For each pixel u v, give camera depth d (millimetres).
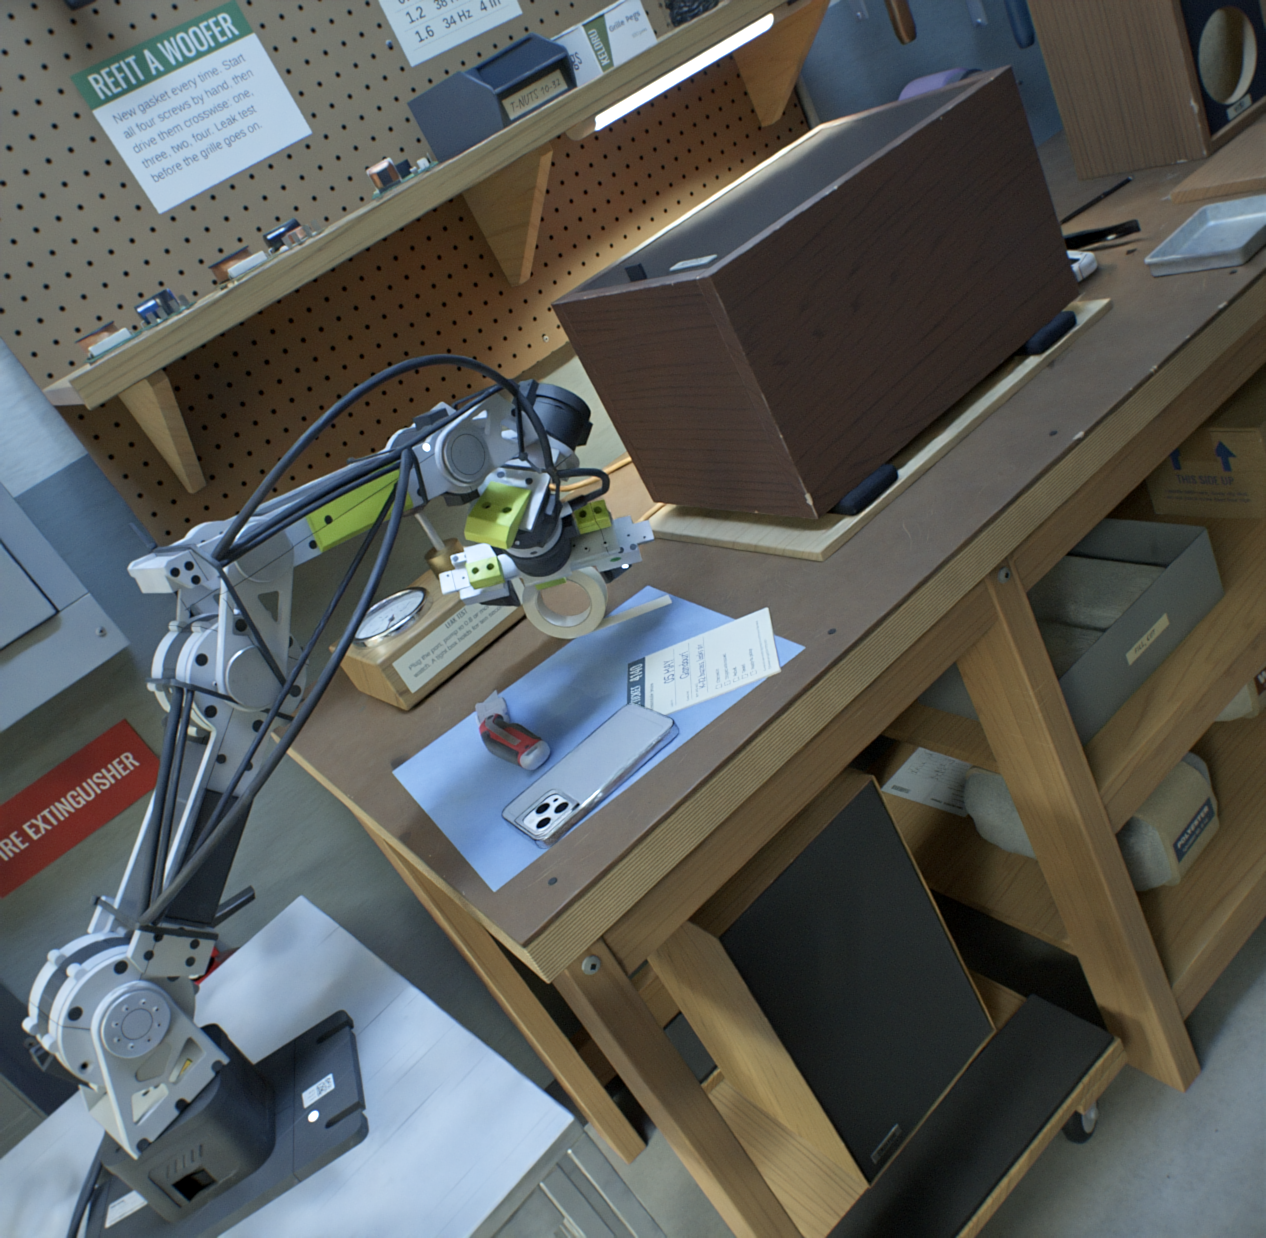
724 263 954
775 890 1139
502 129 1191
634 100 1250
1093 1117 1353
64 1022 680
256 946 993
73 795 1287
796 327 1003
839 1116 1239
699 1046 1566
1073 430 1032
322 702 1314
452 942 1523
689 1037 1587
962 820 1699
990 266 1125
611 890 820
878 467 1082
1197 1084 1369
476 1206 652
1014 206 1131
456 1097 731
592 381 1203
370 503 813
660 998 1699
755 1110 1474
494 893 849
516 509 900
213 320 1020
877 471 1077
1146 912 1422
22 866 1270
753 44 1526
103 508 1260
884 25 1734
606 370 1167
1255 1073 1349
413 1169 697
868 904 1219
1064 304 1194
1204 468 1452
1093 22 1478
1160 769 1249
